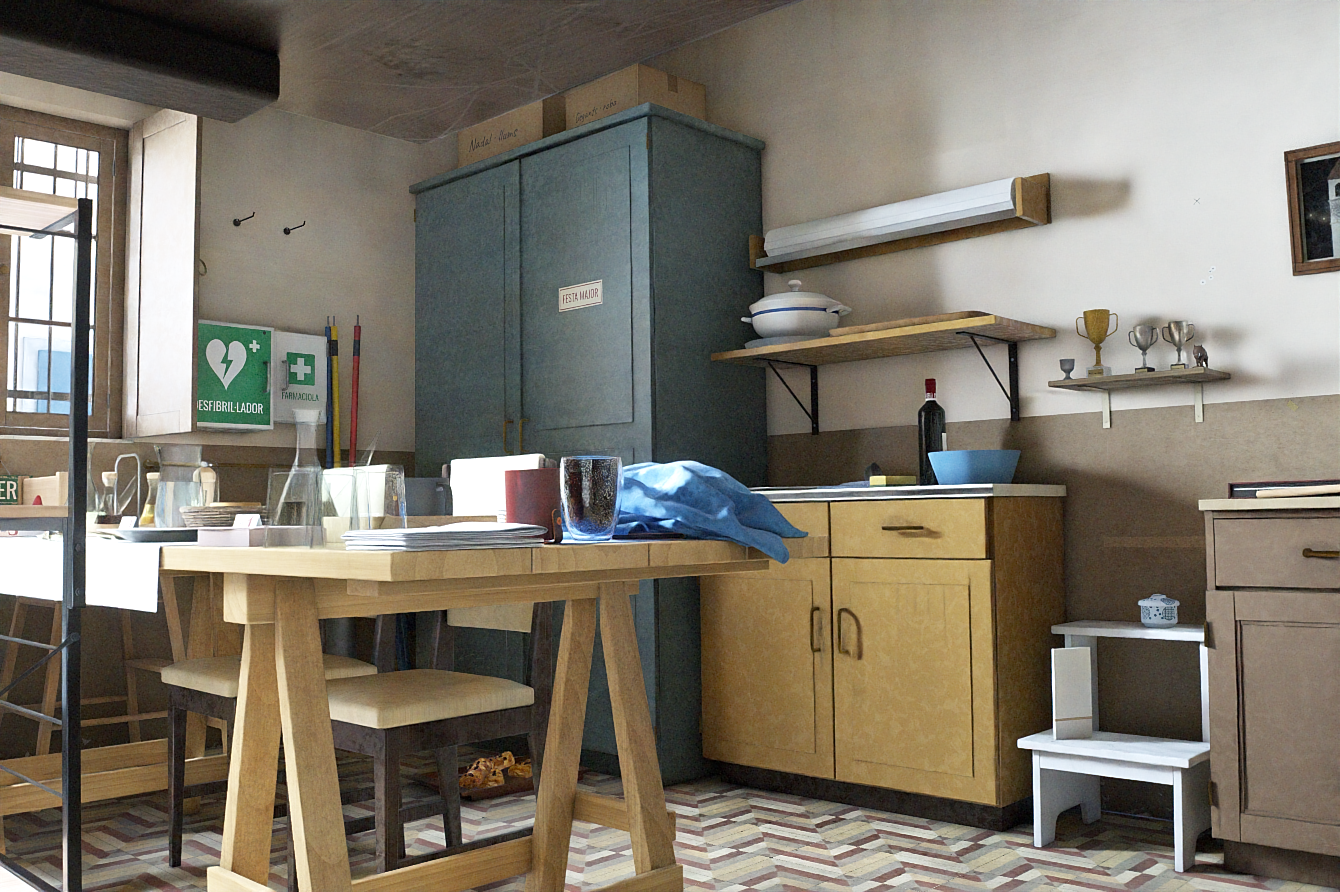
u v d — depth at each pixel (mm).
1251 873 2467
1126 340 3057
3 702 1740
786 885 2497
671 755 3459
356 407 4356
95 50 123
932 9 3491
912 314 3507
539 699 2341
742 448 3767
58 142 3909
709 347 3678
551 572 1450
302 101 155
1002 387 3217
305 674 1588
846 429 3655
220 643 2985
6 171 3783
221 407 3970
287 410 4224
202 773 2850
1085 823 2932
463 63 144
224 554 1551
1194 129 2950
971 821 2929
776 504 3313
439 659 2555
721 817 3081
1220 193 2902
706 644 3473
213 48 133
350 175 4613
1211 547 2508
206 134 4187
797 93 3830
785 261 3824
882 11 3613
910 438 3497
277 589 1594
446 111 161
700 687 3565
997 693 2852
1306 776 2346
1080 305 3147
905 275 3528
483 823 3046
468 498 2540
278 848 2817
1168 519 2966
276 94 138
